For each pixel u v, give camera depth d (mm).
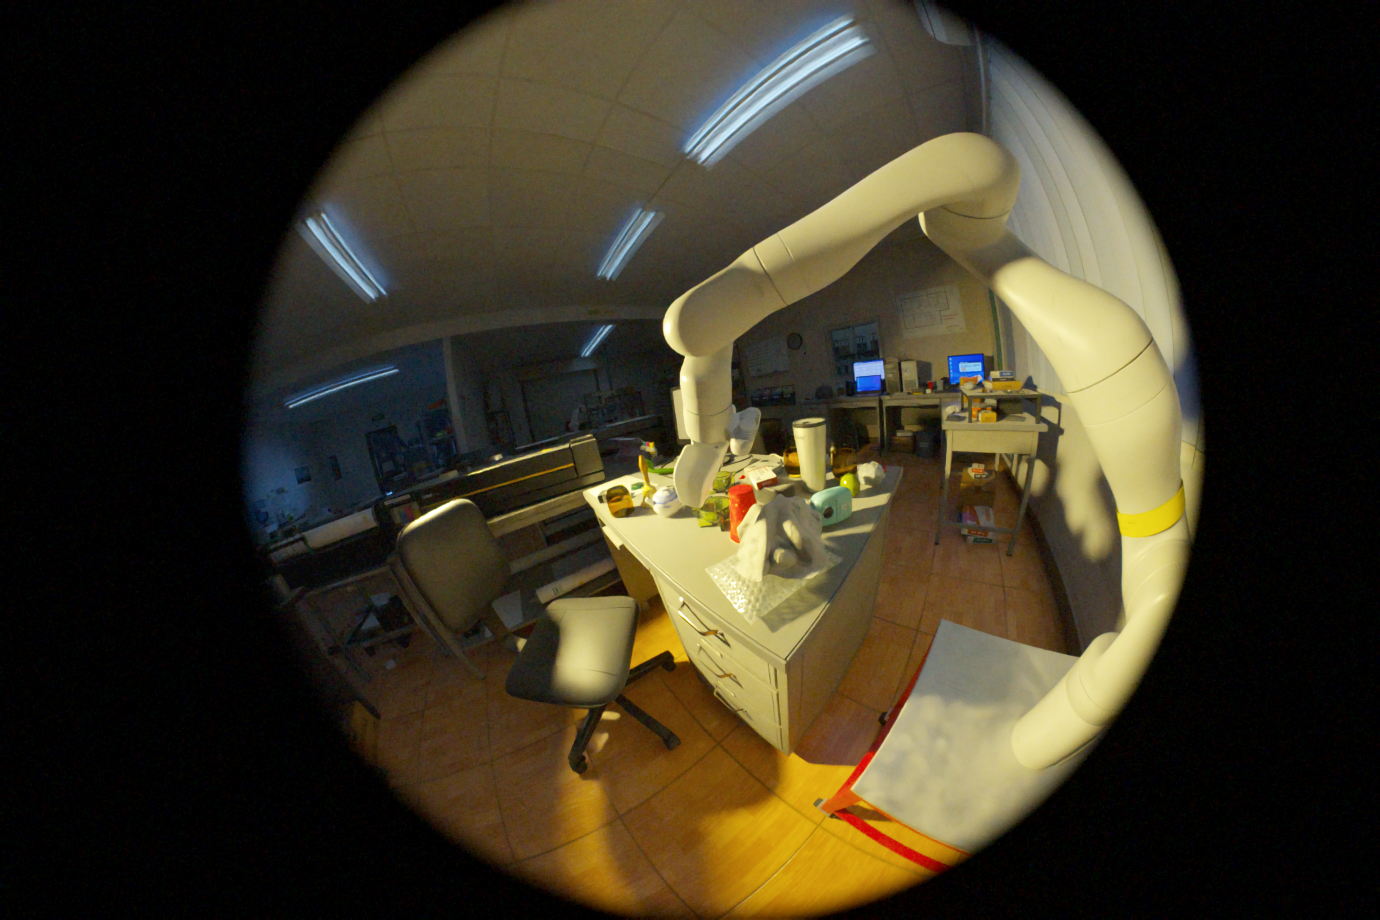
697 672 647
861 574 459
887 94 483
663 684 715
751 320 228
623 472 1204
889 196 117
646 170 1130
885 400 2451
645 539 554
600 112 605
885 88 448
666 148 975
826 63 365
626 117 684
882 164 1069
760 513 356
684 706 619
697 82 542
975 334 1918
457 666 597
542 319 2714
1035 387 795
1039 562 620
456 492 700
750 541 348
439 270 1148
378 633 517
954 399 1878
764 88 562
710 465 354
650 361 7400
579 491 999
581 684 400
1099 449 67
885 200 121
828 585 324
